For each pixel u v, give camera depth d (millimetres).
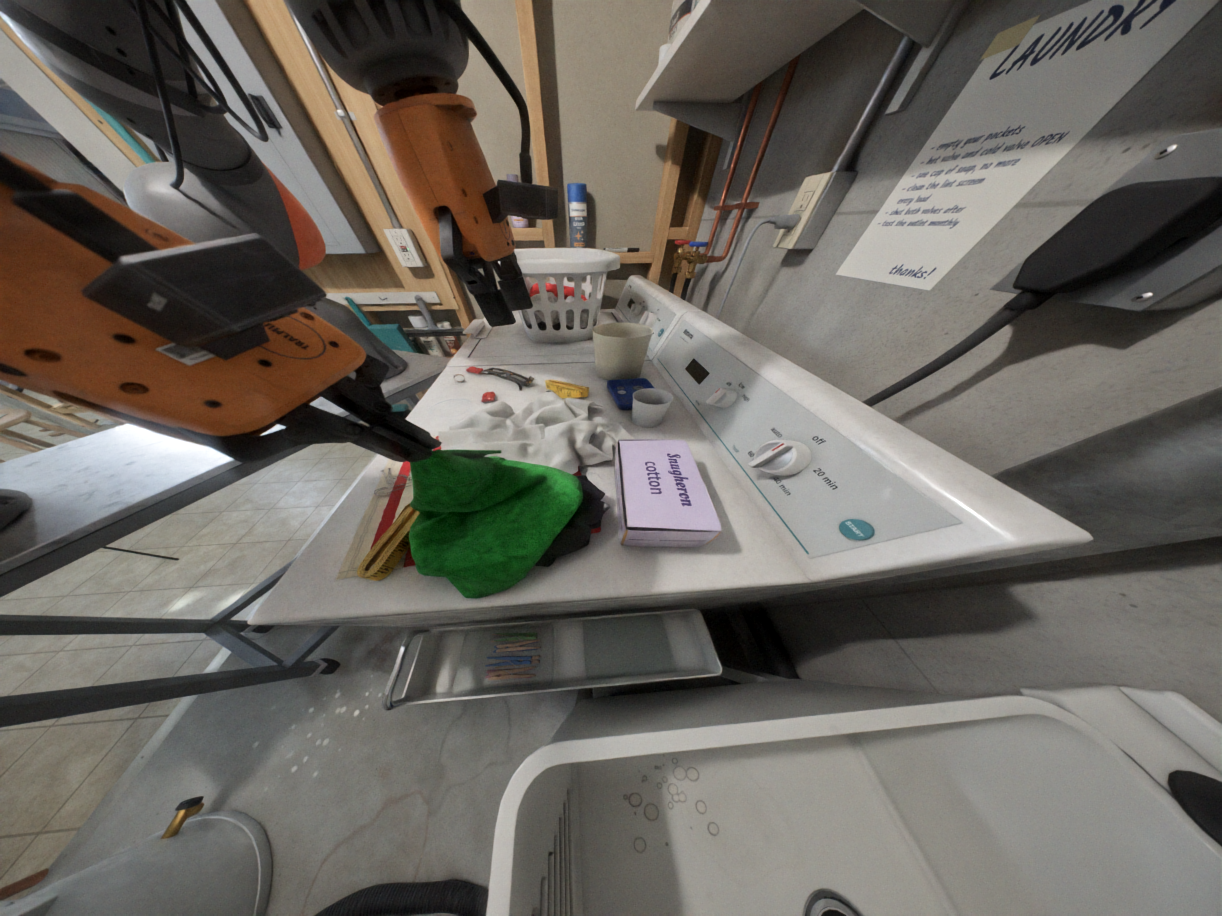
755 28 407
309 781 682
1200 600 218
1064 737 231
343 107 669
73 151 3075
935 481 201
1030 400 291
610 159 822
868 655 485
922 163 358
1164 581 231
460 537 264
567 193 855
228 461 472
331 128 694
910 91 358
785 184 572
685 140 760
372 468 387
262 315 89
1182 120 210
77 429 1534
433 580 264
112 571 1101
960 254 331
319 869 588
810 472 280
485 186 227
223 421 113
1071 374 266
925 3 311
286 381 130
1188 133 190
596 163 827
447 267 980
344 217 768
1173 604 228
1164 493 180
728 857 329
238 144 387
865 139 421
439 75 174
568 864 286
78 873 490
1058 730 232
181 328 87
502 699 799
